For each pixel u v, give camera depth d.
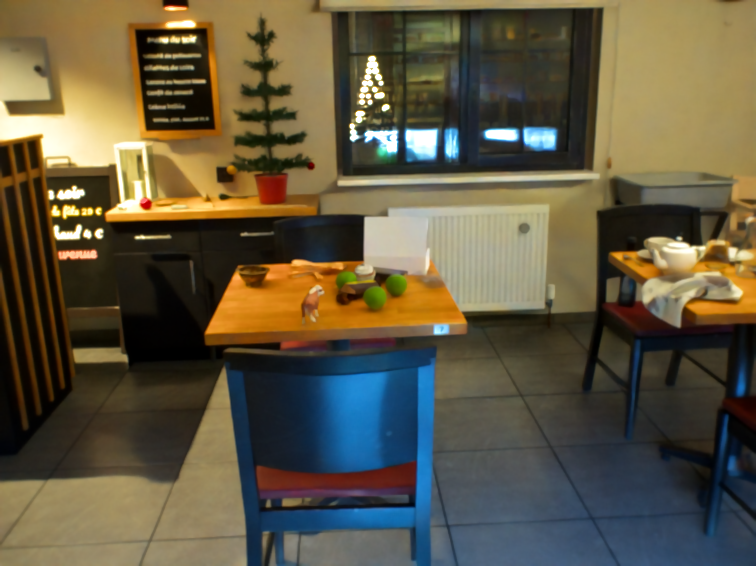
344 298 2.030
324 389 1.445
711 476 2.122
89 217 3.642
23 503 2.409
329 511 1.623
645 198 3.483
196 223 3.371
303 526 1.633
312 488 1.649
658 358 3.525
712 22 3.628
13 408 2.680
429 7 3.480
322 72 3.591
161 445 2.777
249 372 1.467
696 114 3.754
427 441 1.564
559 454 2.650
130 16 3.468
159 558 2.115
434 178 3.663
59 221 3.637
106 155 3.646
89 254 3.661
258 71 3.572
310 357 1.406
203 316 3.501
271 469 1.718
